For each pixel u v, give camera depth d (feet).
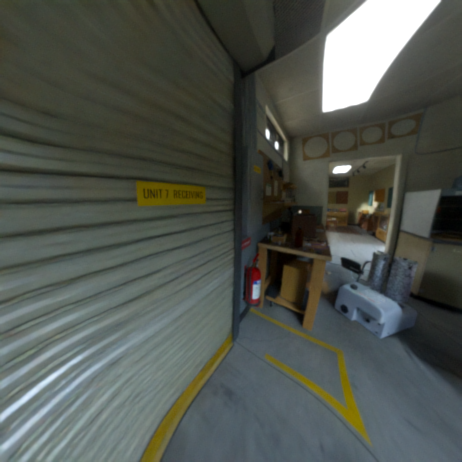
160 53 1.323
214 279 2.641
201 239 2.268
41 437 0.888
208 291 2.471
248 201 3.226
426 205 4.063
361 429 1.857
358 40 2.654
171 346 1.847
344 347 2.951
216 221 2.512
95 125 1.006
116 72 1.050
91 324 1.064
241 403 2.104
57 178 0.853
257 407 2.042
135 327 1.394
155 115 1.419
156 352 1.630
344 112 5.251
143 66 1.224
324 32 2.527
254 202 3.464
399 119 4.989
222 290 2.865
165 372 1.731
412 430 1.928
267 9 1.805
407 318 3.119
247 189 3.168
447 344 2.978
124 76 1.110
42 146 0.762
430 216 3.902
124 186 1.282
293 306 4.264
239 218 3.067
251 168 3.183
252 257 4.523
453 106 4.321
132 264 1.381
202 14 1.732
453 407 2.185
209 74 2.056
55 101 0.774
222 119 2.435
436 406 2.153
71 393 0.939
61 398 0.904
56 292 0.874
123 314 1.298
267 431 1.800
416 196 4.491
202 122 2.056
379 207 14.304
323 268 3.309
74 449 1.027
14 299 0.724
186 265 2.025
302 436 1.770
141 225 1.456
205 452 1.663
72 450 1.020
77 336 0.966
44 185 0.798
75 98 0.860
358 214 18.784
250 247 4.308
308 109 5.414
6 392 0.744
